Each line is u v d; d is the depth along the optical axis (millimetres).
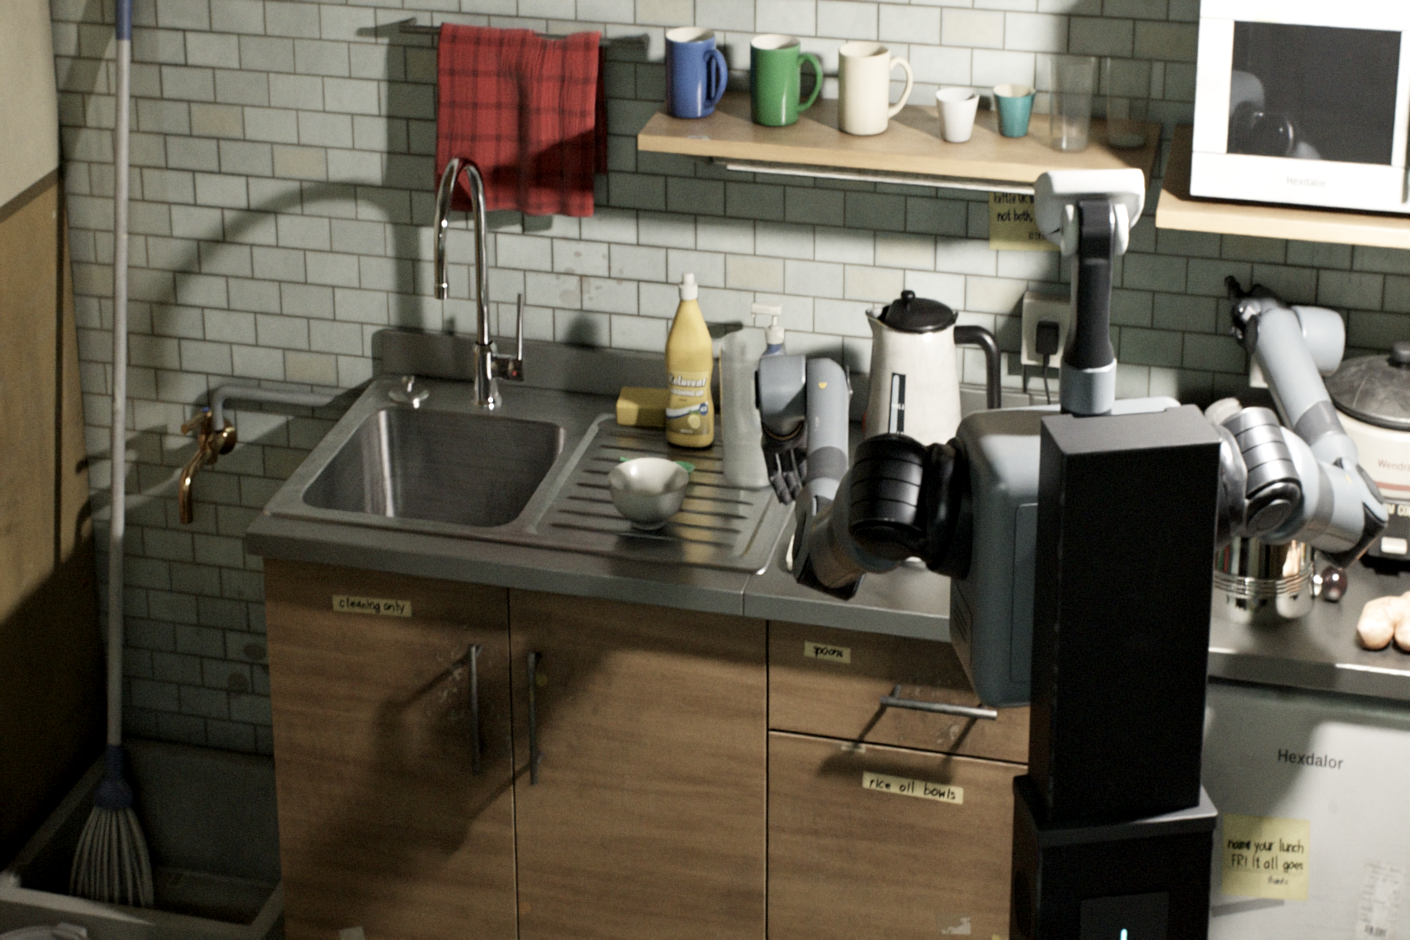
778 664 3573
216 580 4439
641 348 4100
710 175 3983
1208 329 3848
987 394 3750
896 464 2834
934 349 3707
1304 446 2955
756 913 3700
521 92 3960
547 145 3970
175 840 4577
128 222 4277
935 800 3571
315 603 3741
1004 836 3560
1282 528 2955
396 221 4147
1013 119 3691
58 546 4352
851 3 3844
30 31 4138
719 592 3530
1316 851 3433
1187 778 2767
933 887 3612
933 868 3603
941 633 3461
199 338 4306
